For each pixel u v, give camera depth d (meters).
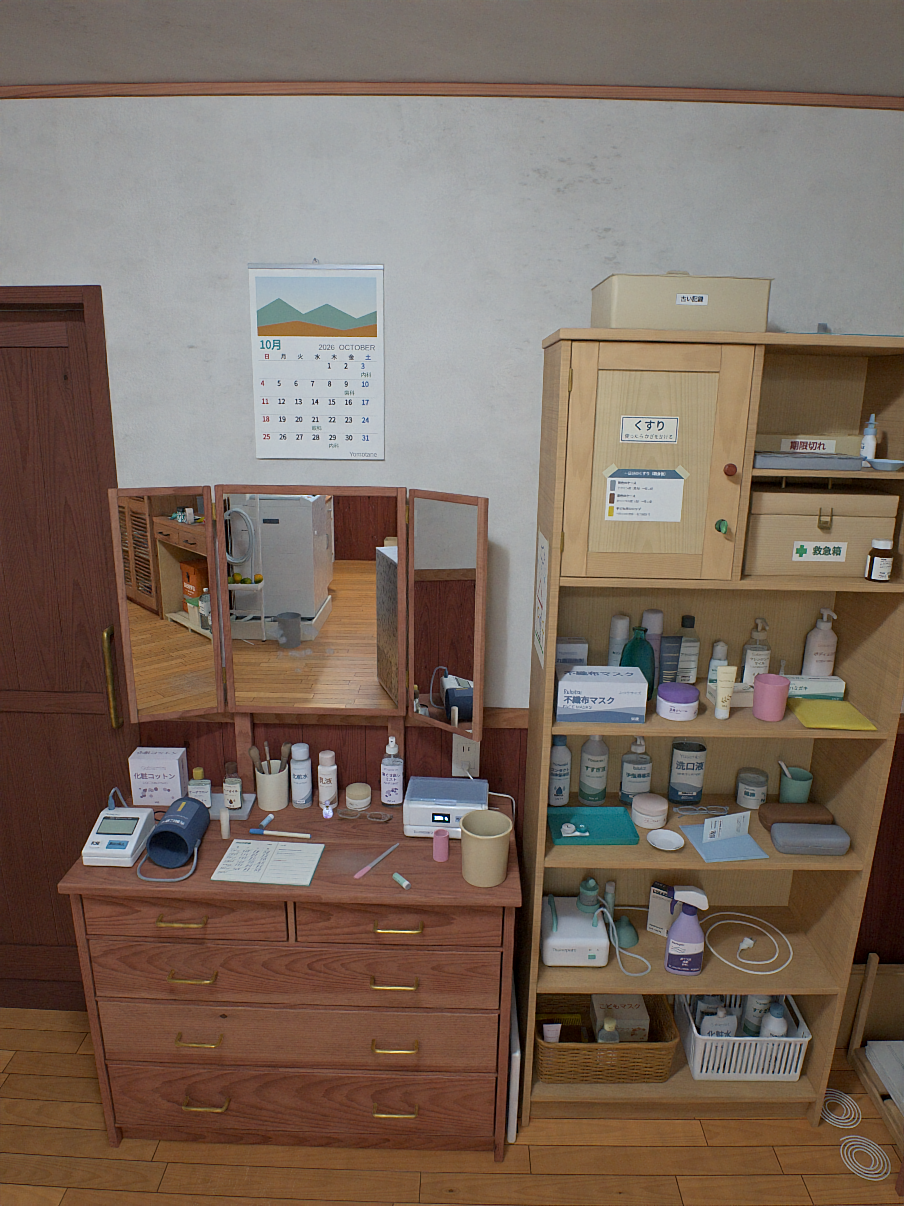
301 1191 1.711
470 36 1.375
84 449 1.897
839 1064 2.064
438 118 1.615
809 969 1.831
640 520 1.498
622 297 1.411
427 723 1.951
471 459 1.799
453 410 1.771
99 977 1.668
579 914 1.900
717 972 1.822
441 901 1.579
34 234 1.682
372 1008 1.680
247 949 1.642
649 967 1.830
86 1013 2.201
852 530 1.546
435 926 1.621
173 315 1.724
